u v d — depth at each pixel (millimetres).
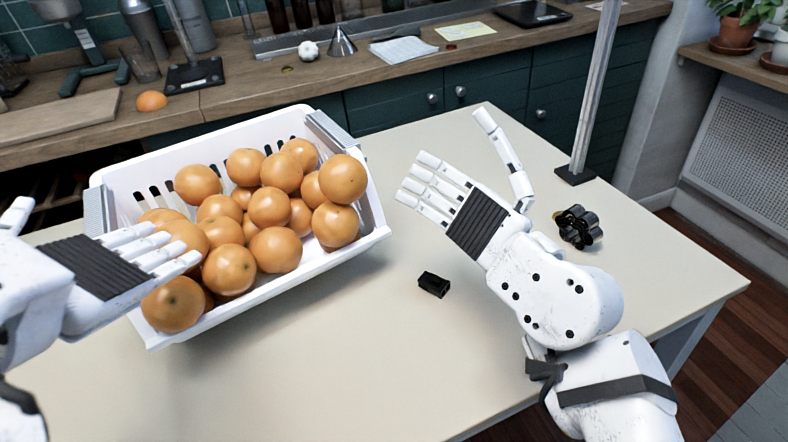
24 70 1278
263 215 624
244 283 545
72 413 550
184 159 686
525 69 1282
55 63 1297
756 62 1213
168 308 485
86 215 549
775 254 1520
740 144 1444
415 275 685
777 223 1404
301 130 773
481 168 902
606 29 656
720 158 1526
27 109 1028
